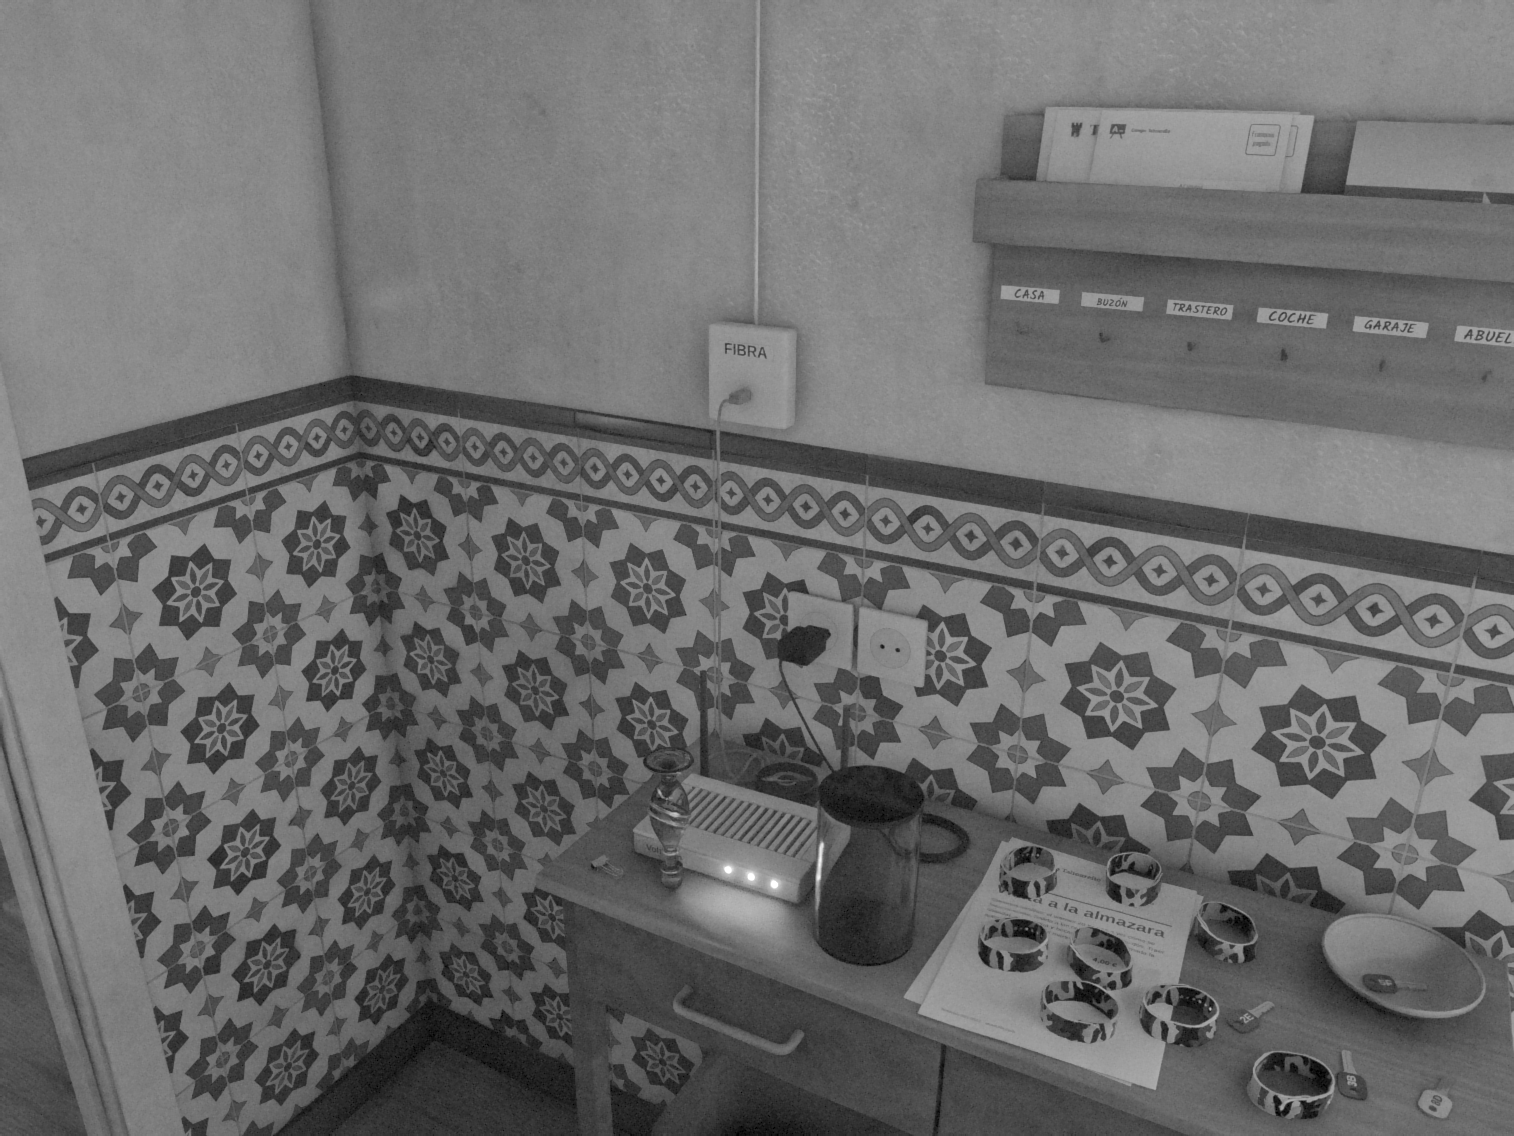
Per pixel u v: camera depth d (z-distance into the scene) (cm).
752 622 144.8
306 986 179.2
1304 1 96.2
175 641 147.7
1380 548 106.5
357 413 166.9
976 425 122.5
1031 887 120.5
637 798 138.2
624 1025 182.4
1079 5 104.6
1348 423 103.7
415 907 198.8
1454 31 91.8
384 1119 191.6
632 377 141.8
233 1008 166.9
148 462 139.7
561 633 161.3
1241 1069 99.3
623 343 140.8
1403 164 94.6
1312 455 107.4
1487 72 91.6
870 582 134.8
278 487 157.7
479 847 185.4
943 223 117.2
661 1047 179.8
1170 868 126.0
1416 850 114.3
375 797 185.3
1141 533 117.6
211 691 153.9
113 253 131.0
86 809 139.6
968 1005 106.4
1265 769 119.2
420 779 187.1
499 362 151.1
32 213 122.2
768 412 130.8
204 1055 163.6
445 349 154.9
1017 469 121.9
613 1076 188.0
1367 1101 95.9
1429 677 108.5
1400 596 107.5
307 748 170.7
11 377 123.5
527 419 151.5
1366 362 101.4
